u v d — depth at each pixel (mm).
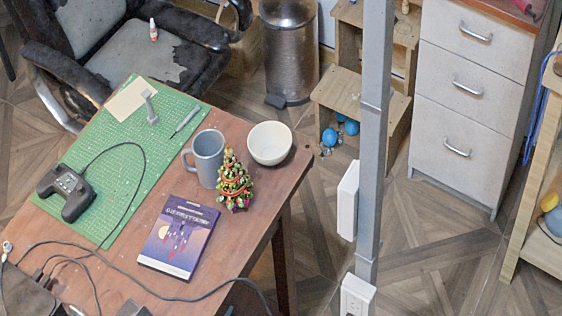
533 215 2095
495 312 2141
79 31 2119
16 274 1348
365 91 1036
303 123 2611
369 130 1092
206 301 1343
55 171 1505
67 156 1574
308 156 1512
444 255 2263
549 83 1529
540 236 2053
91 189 1478
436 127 2155
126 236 1440
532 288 2174
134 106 1636
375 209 1229
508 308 2144
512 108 1904
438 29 1877
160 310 1341
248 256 1389
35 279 1357
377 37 944
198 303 1342
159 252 1394
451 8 1797
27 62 1986
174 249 1394
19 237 1467
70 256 1427
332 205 2400
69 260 1402
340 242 2319
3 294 1325
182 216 1436
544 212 2098
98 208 1482
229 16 2725
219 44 2182
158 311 1340
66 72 1866
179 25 2224
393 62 2452
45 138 2704
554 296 2152
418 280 2222
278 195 1462
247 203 1442
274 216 1435
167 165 1528
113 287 1377
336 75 2412
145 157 1547
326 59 2766
